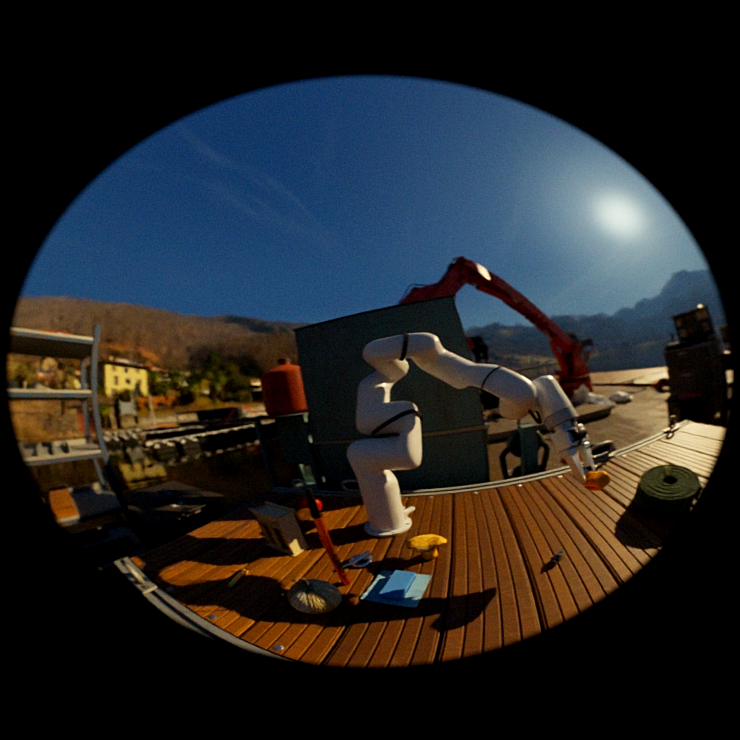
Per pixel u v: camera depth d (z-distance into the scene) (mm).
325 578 306
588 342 5175
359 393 636
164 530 669
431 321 958
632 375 4686
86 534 406
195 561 299
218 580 248
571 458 319
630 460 434
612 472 430
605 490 367
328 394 1065
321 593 213
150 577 173
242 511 648
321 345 1089
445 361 564
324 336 1088
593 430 1980
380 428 550
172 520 748
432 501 645
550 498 457
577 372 4491
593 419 2360
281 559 374
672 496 144
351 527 542
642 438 1216
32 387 423
